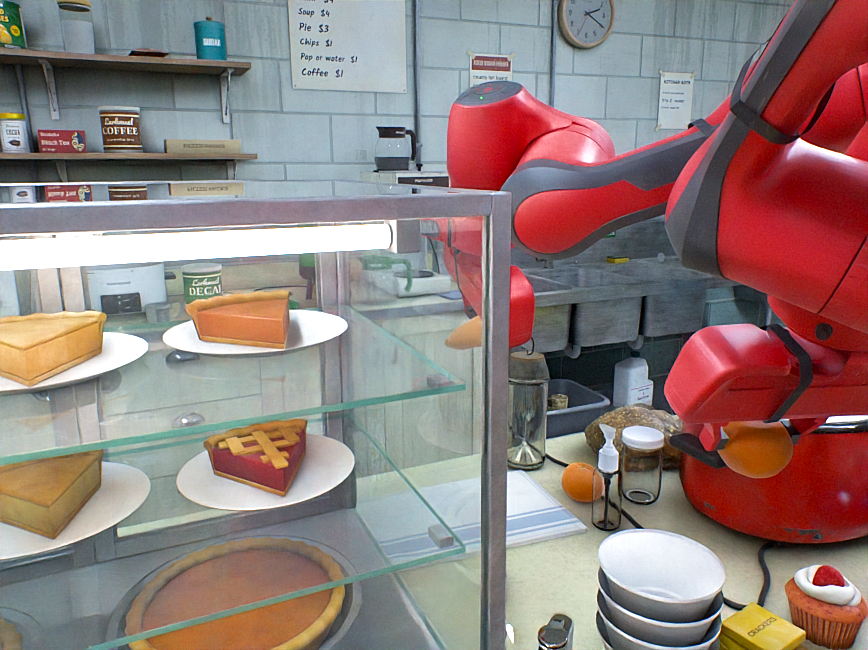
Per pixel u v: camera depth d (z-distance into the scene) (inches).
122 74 98.83
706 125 22.34
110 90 98.61
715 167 15.63
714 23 140.43
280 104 108.60
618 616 25.66
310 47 108.46
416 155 119.51
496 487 20.18
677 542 28.02
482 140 26.90
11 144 89.46
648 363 151.37
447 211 17.77
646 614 24.88
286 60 107.70
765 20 145.77
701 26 139.24
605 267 135.44
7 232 13.88
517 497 41.32
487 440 19.91
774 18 146.67
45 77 90.53
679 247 17.48
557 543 36.82
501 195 18.34
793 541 35.32
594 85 131.61
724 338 21.38
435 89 118.59
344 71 111.35
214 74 103.50
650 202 23.49
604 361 146.13
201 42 96.20
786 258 15.91
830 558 35.44
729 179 15.65
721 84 144.25
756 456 23.20
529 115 26.76
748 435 23.45
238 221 15.66
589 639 29.53
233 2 103.03
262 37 105.54
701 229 16.65
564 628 25.72
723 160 15.36
